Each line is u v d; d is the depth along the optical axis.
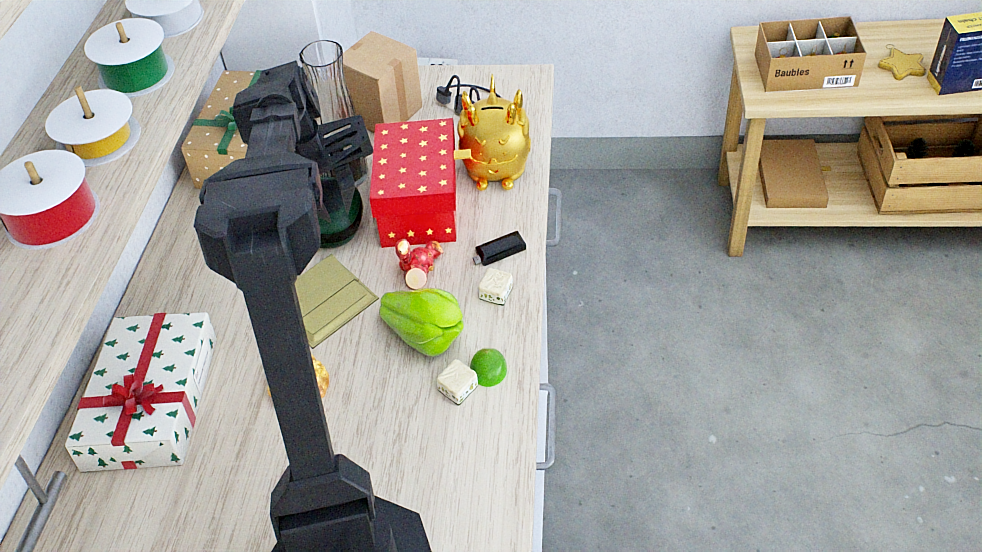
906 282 2.514
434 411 1.161
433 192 1.308
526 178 1.459
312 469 0.867
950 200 2.469
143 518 1.086
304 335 0.793
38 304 0.891
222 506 1.089
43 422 1.158
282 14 1.623
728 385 2.315
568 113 2.798
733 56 2.487
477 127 1.392
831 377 2.315
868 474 2.128
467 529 1.047
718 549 2.022
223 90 1.534
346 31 2.575
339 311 1.276
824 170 2.608
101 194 0.997
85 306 0.893
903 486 2.103
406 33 2.670
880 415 2.233
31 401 0.813
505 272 1.289
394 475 1.101
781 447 2.186
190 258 1.379
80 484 1.124
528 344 1.226
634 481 2.145
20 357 0.847
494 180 1.445
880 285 2.512
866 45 2.436
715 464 2.164
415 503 1.074
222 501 1.094
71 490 1.119
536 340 1.229
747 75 2.386
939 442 2.175
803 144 2.687
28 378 0.830
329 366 1.221
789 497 2.098
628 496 2.120
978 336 2.377
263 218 0.740
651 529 2.061
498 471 1.095
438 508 1.067
